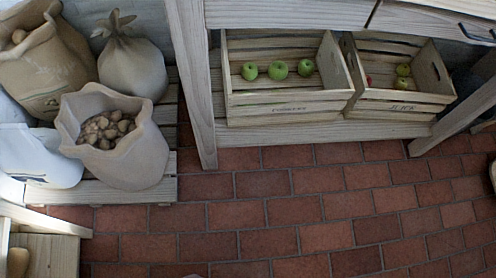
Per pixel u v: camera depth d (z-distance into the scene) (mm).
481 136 1259
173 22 426
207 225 1046
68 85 905
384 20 443
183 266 979
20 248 811
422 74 1047
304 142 990
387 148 1201
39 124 1115
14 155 780
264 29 950
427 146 1070
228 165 1140
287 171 1140
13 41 808
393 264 1000
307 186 1118
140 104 786
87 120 865
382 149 1198
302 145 1188
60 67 842
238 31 948
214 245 1014
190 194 1086
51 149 824
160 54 1012
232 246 1016
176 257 992
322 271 989
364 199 1104
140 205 1059
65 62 847
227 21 447
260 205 1082
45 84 854
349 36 938
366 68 1121
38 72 809
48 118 1032
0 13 746
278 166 1147
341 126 1015
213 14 430
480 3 347
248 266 990
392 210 1089
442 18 428
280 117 957
